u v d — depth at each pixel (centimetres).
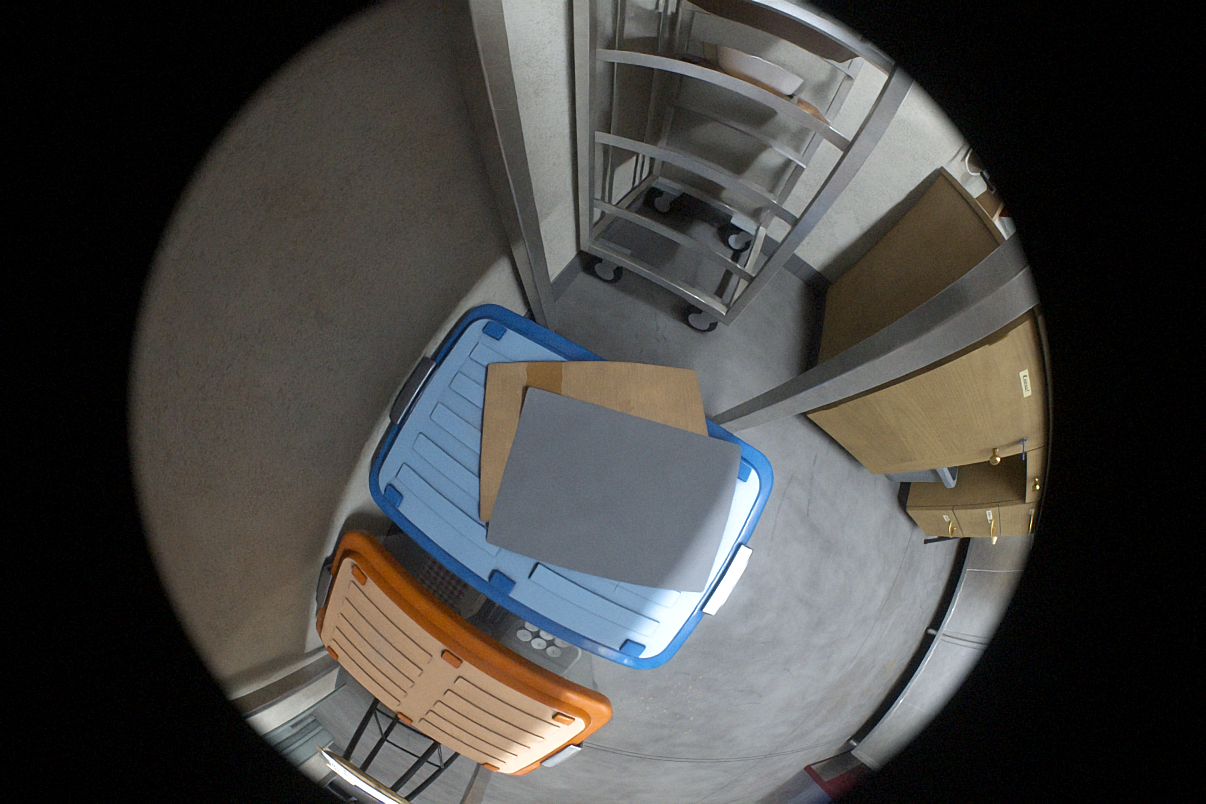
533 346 37.1
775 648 51.0
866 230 43.5
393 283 27.2
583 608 29.2
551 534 30.9
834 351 57.1
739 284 59.4
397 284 27.9
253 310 11.2
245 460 14.3
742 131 40.0
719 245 80.7
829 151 32.1
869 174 28.2
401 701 22.9
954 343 8.3
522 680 27.6
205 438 8.1
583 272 76.7
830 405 51.5
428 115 14.5
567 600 29.7
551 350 37.1
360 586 28.6
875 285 42.8
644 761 39.8
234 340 10.0
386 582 30.4
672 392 35.8
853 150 11.9
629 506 31.6
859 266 51.9
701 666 51.3
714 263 78.6
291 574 23.1
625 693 49.7
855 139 10.4
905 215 27.0
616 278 71.2
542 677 28.4
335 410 27.4
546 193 41.7
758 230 65.3
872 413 41.2
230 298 8.0
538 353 36.9
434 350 42.2
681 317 73.4
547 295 53.6
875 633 45.9
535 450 33.1
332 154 9.6
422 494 32.1
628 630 28.7
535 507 31.6
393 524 52.6
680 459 32.9
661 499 31.8
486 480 32.3
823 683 43.2
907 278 29.6
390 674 24.6
